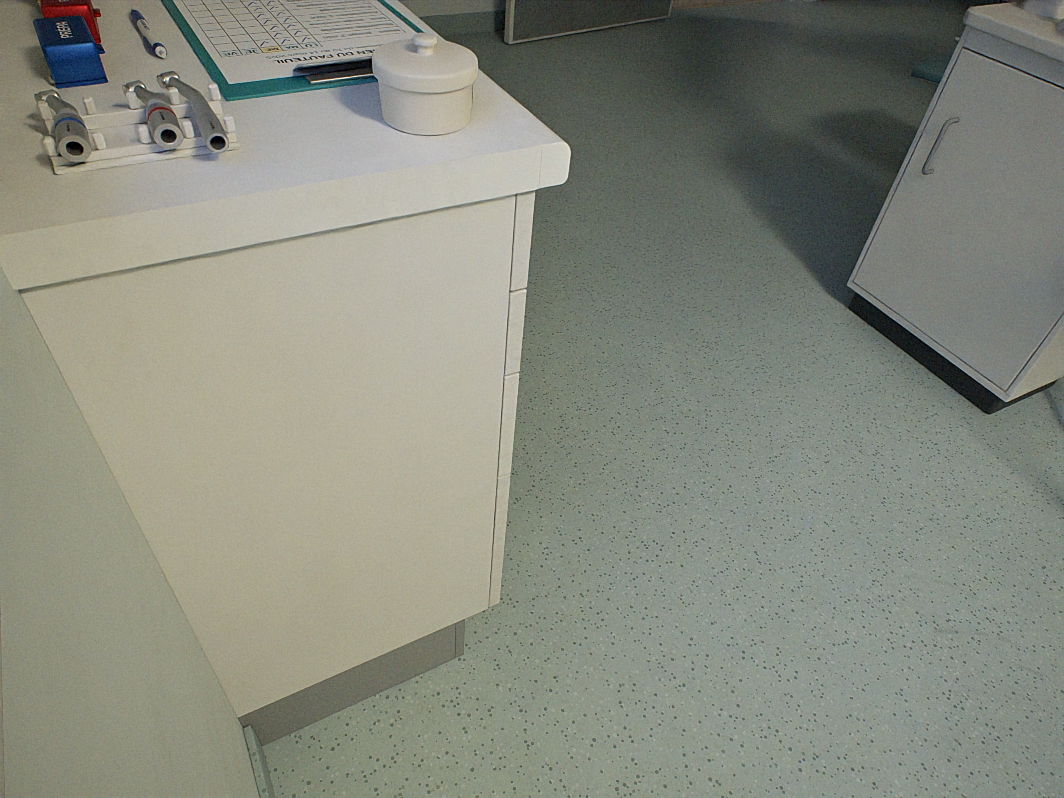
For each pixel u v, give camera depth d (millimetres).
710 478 1512
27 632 303
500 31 3444
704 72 3250
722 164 2588
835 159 2690
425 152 572
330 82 650
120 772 371
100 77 615
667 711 1151
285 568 816
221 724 802
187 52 684
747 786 1079
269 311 588
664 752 1105
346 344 648
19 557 322
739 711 1160
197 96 554
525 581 1302
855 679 1214
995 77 1474
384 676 1107
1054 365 1640
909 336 1847
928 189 1668
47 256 470
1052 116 1403
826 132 2865
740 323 1910
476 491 898
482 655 1195
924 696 1201
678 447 1569
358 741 1083
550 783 1061
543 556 1343
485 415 809
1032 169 1461
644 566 1343
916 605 1327
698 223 2272
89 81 613
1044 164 1439
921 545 1427
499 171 594
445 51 587
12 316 447
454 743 1092
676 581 1325
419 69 559
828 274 2115
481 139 597
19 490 352
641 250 2133
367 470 774
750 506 1465
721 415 1651
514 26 3258
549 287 1963
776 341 1866
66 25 619
